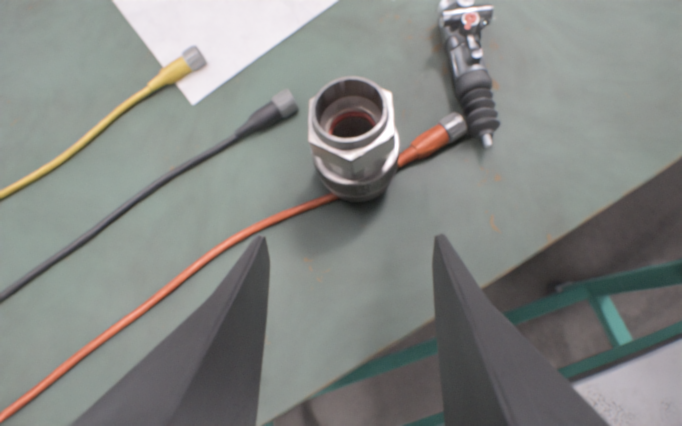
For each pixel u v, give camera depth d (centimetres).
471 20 20.4
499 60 23.0
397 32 24.8
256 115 22.8
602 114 20.8
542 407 5.6
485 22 20.7
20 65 29.6
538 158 20.6
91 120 26.4
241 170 23.2
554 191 19.9
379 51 24.5
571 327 93.1
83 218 23.8
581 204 19.4
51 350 21.3
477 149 21.3
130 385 6.4
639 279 61.1
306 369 18.9
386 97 15.9
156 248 22.4
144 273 21.9
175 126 25.1
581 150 20.4
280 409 18.5
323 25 26.0
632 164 19.7
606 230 99.2
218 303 8.1
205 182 23.3
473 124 20.1
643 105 20.6
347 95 16.8
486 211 20.1
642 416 19.4
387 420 92.8
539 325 94.4
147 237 22.7
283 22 26.5
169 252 22.1
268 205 22.1
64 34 29.9
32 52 29.9
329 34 25.6
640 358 20.3
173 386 6.3
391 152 18.2
